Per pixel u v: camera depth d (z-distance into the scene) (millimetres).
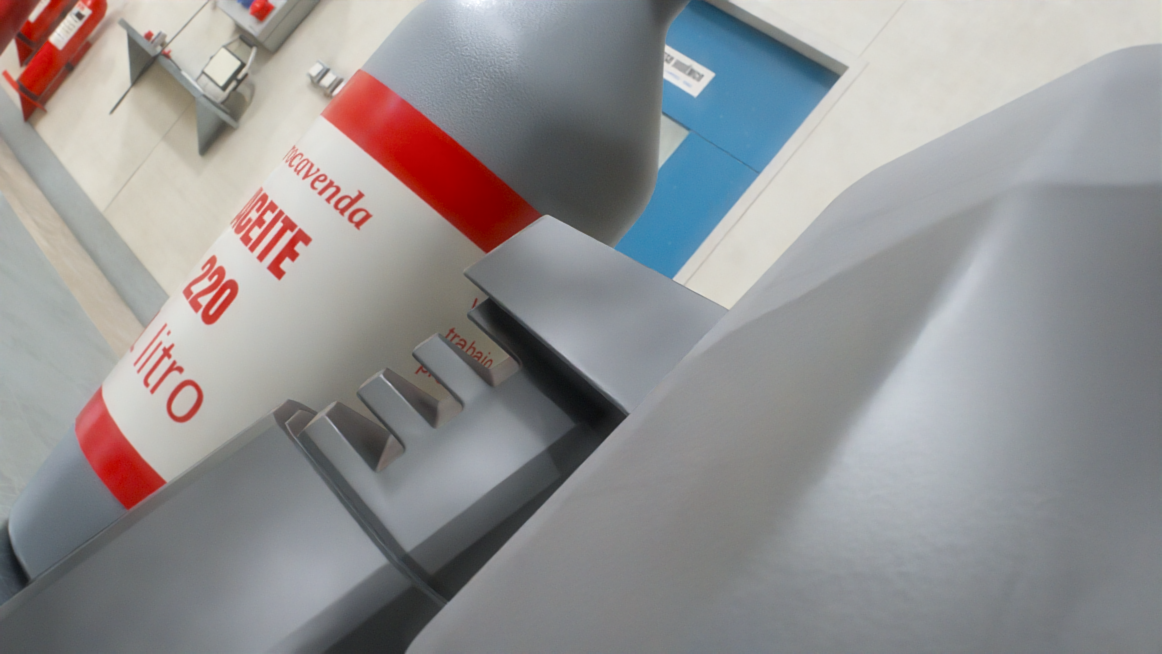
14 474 348
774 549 56
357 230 292
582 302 141
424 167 292
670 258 3784
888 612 51
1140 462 53
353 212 293
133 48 4973
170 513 140
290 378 291
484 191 294
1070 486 53
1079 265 68
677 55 4062
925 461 58
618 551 66
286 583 130
